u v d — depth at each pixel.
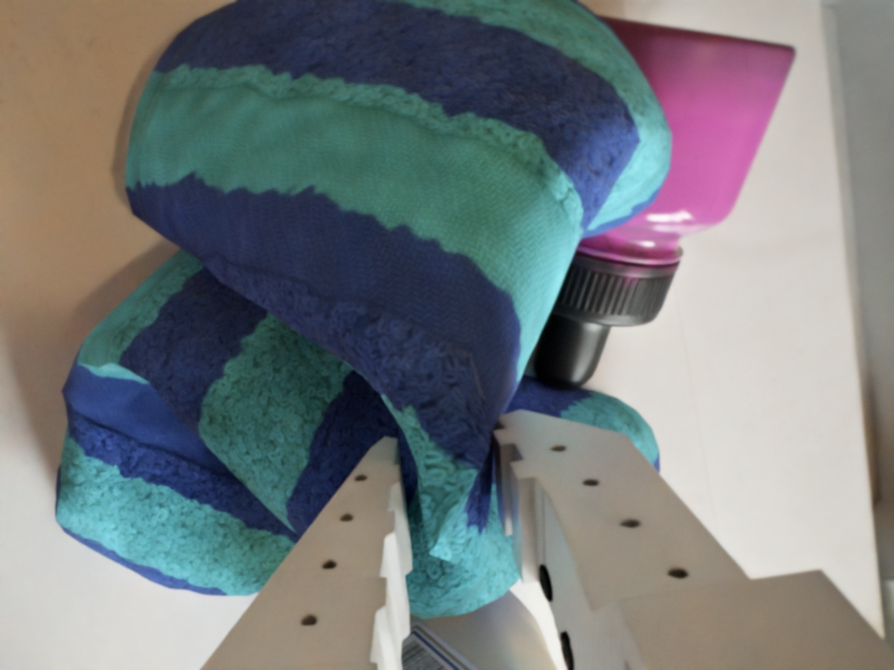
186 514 0.208
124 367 0.166
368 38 0.148
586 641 0.085
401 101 0.133
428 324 0.109
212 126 0.154
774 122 0.211
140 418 0.197
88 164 0.204
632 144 0.133
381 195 0.122
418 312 0.110
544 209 0.119
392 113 0.132
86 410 0.194
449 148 0.123
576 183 0.124
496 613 0.184
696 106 0.158
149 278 0.188
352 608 0.089
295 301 0.127
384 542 0.099
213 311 0.165
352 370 0.147
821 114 0.211
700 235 0.220
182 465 0.204
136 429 0.198
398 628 0.107
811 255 0.223
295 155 0.136
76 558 0.240
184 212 0.157
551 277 0.121
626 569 0.085
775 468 0.244
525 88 0.129
